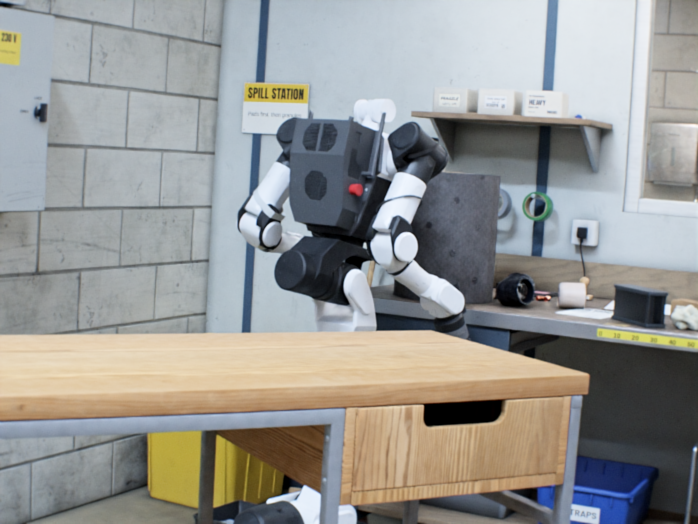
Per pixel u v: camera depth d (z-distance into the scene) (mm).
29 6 3928
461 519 3876
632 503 3688
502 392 1956
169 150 4695
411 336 2369
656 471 3934
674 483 4113
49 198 4116
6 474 4044
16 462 4085
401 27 4531
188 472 4495
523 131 4322
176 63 4670
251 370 1883
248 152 4880
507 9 4327
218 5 4875
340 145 3313
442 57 4458
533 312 3631
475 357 2153
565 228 4264
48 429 1602
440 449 1906
